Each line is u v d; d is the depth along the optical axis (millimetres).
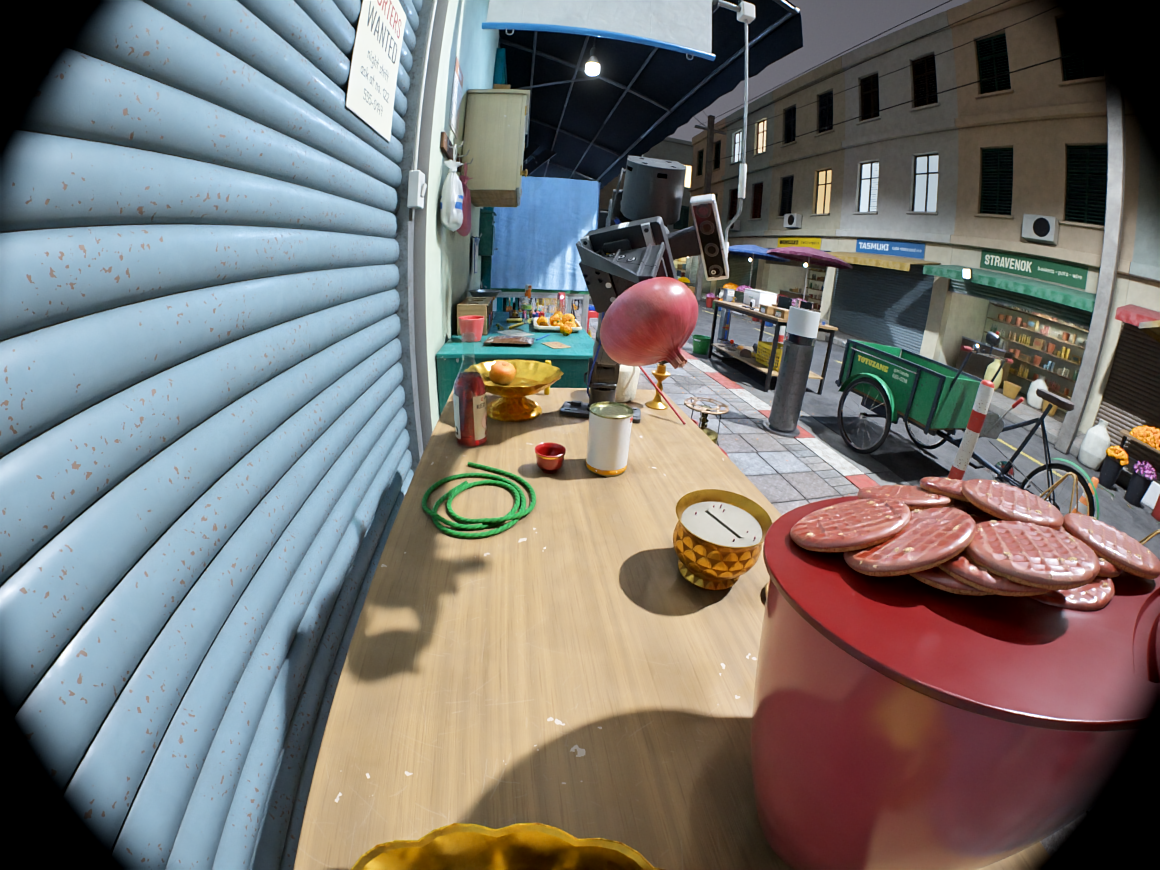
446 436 794
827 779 103
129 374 212
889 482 2201
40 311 108
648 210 356
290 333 520
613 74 2301
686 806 210
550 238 3011
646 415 974
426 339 1222
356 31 483
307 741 418
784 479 2222
